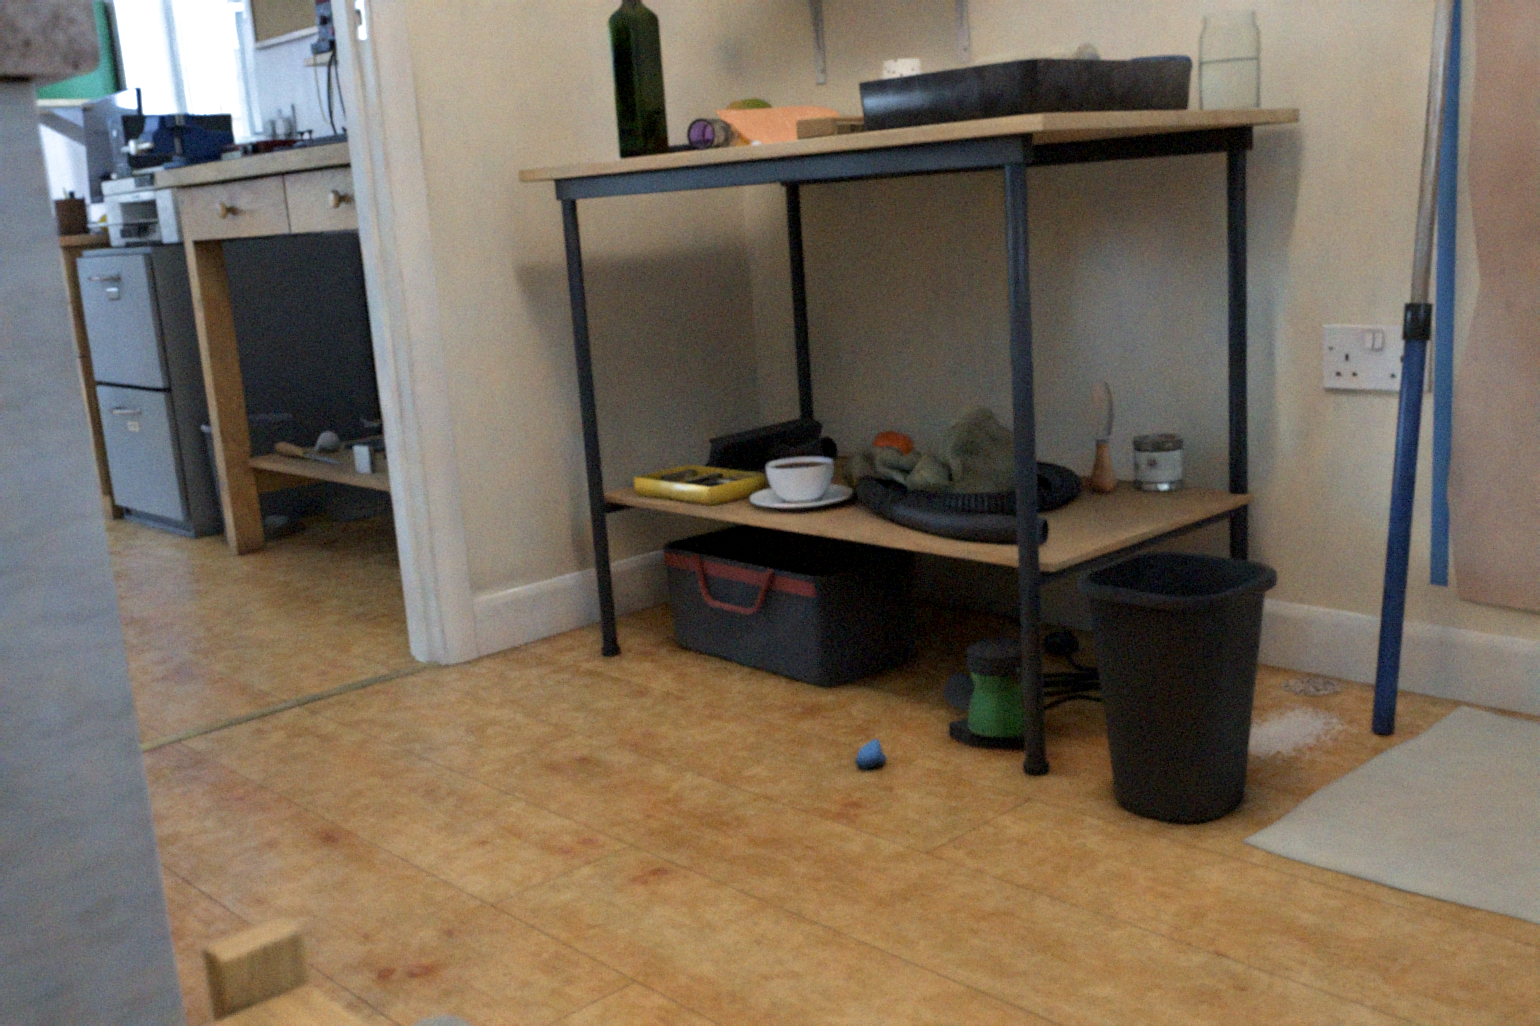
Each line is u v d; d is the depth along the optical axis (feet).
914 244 8.382
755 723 6.914
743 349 9.417
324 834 5.987
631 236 8.734
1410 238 6.392
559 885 5.386
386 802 6.275
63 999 2.256
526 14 8.103
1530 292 6.062
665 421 9.048
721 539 8.412
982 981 4.538
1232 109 6.207
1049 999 4.412
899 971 4.629
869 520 6.953
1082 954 4.655
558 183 7.646
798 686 7.395
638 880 5.382
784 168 6.465
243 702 7.755
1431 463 6.510
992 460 7.130
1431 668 6.645
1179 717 5.395
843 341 8.920
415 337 7.817
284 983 1.816
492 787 6.359
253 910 5.357
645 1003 4.546
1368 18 6.345
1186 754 5.431
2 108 2.075
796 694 7.279
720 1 9.006
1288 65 6.635
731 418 9.407
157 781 6.705
